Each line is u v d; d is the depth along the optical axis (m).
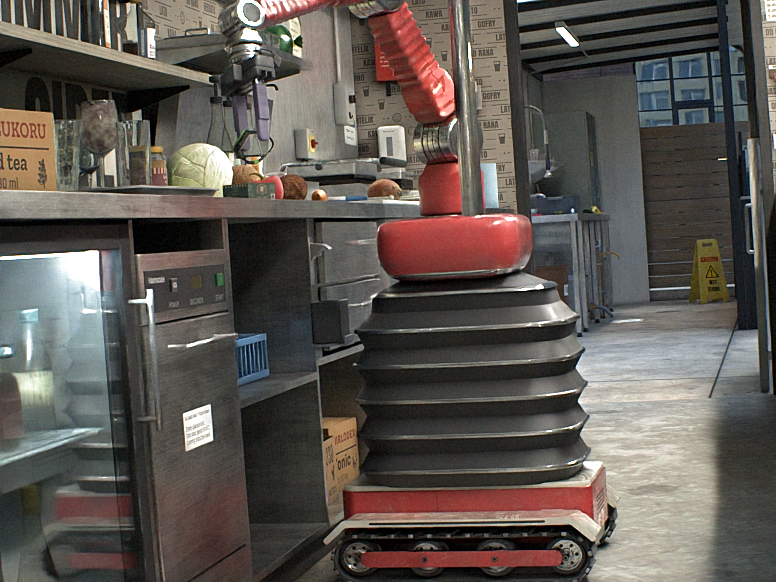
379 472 3.452
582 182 14.040
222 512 2.880
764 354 6.618
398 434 3.433
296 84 5.939
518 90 6.700
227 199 2.906
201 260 2.851
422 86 3.436
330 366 4.262
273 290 3.621
